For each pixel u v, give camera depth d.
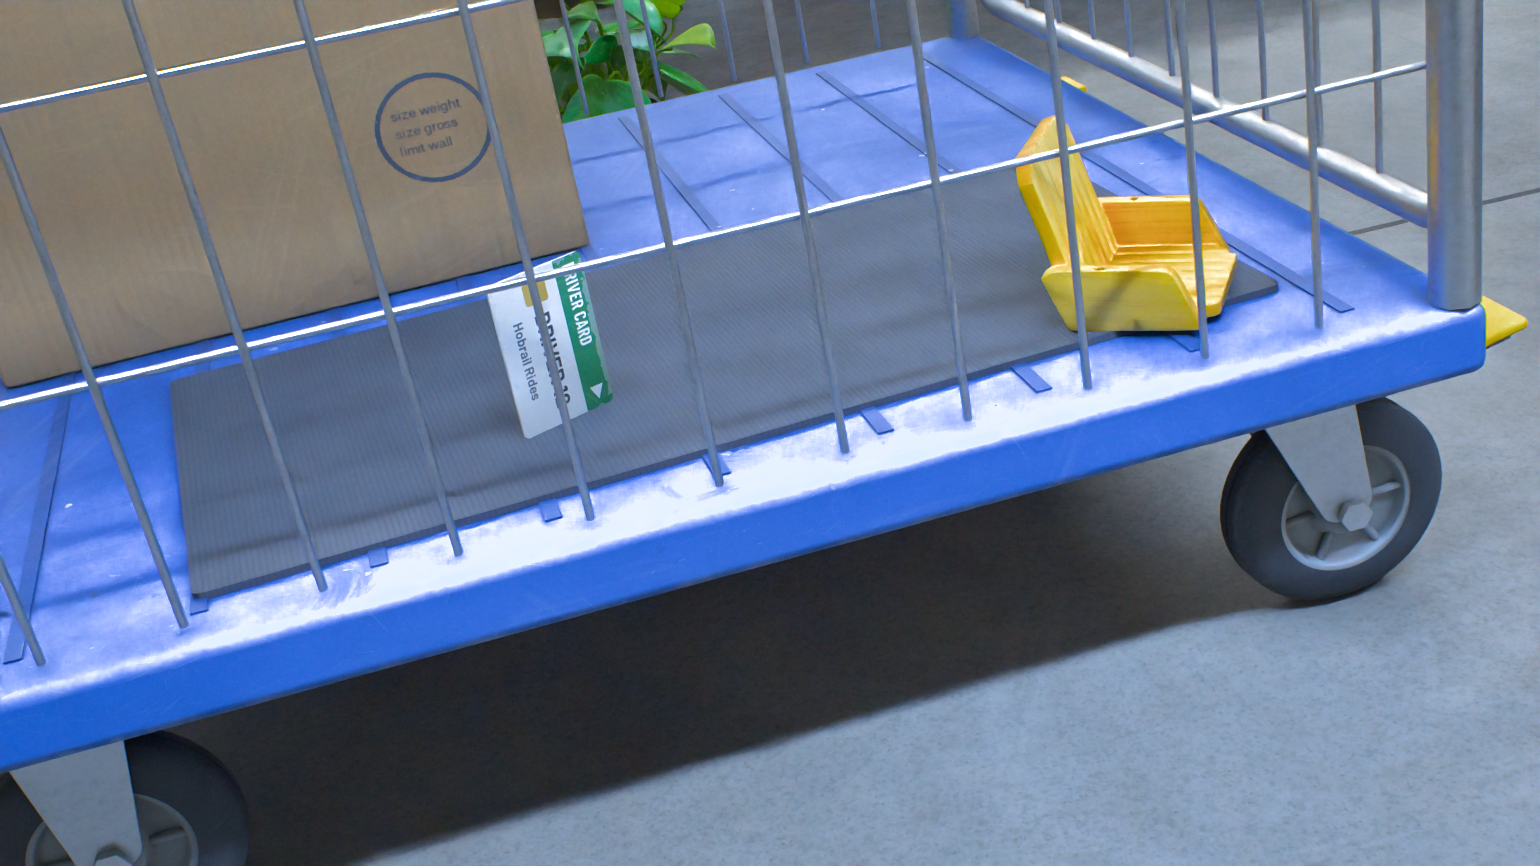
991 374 0.916
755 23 2.459
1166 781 0.912
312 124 1.099
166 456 0.984
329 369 1.049
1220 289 0.937
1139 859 0.864
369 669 0.822
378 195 1.128
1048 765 0.938
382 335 1.085
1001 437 0.861
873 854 0.897
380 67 1.097
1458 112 0.855
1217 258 0.974
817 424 0.896
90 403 1.071
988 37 2.212
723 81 2.220
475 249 1.159
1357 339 0.892
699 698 1.042
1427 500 1.011
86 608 0.842
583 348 0.929
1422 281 0.936
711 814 0.945
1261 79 1.070
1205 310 0.874
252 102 1.084
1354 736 0.921
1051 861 0.872
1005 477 0.868
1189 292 0.940
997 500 0.874
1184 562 1.091
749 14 2.510
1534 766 0.879
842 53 2.251
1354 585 1.022
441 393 0.993
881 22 2.358
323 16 1.076
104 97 1.060
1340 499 0.989
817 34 2.354
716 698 1.039
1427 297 0.918
